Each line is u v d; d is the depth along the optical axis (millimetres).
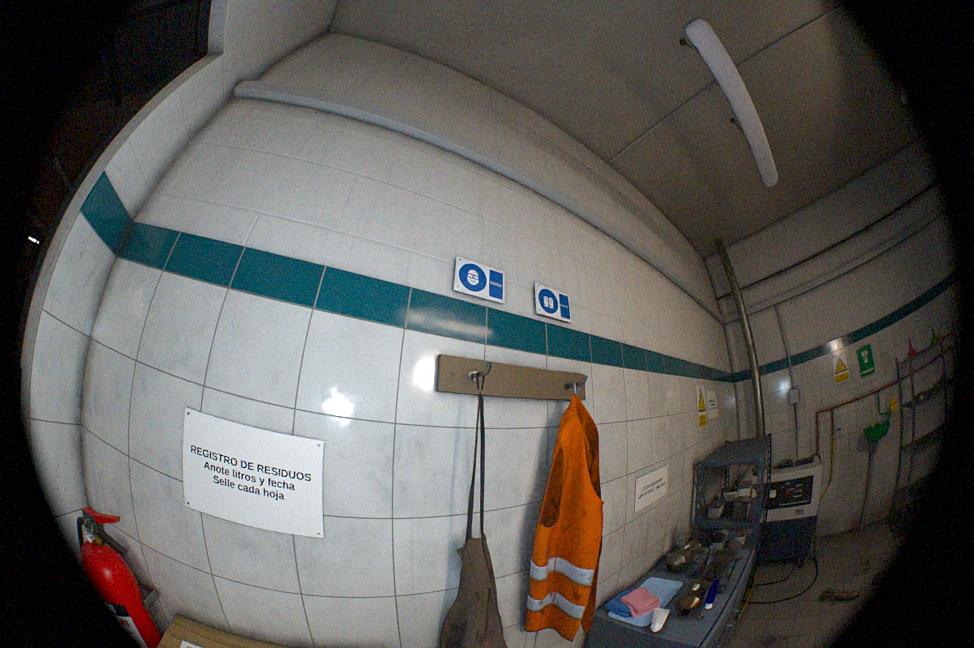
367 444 464
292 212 516
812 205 1297
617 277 1147
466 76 1142
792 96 604
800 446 1192
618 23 752
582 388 777
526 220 926
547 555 522
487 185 883
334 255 549
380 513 426
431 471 508
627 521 742
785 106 710
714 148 1324
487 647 297
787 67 447
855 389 780
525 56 1041
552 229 991
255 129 491
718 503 955
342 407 463
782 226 1680
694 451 1154
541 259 897
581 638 479
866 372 689
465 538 485
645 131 1381
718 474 1342
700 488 1011
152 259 283
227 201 425
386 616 325
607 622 469
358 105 659
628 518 748
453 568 443
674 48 779
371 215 625
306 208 538
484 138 981
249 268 427
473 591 379
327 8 580
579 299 939
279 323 442
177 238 330
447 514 489
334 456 424
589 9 715
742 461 863
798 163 1046
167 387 268
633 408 920
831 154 730
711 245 2379
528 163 1077
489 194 872
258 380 390
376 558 381
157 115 180
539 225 956
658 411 1018
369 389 502
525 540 548
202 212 383
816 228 1289
